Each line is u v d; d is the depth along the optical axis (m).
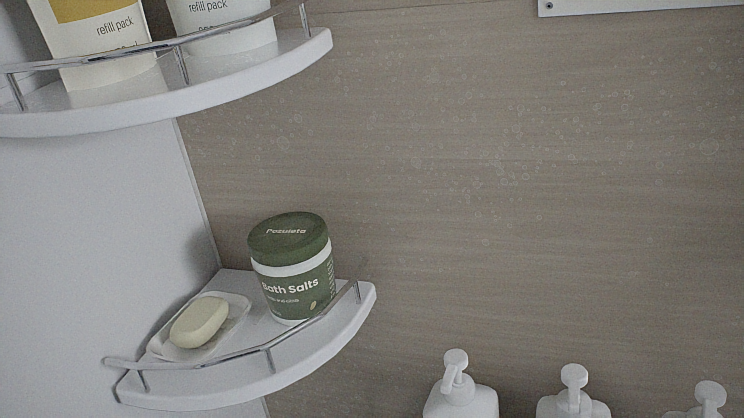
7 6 0.493
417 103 0.580
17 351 0.515
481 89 0.553
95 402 0.599
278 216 0.665
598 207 0.574
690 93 0.497
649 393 0.664
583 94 0.525
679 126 0.513
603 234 0.586
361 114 0.606
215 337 0.646
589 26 0.496
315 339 0.632
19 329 0.516
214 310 0.654
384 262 0.692
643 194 0.553
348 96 0.600
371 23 0.555
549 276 0.630
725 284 0.571
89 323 0.587
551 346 0.675
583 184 0.567
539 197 0.588
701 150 0.517
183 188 0.709
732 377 0.619
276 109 0.636
